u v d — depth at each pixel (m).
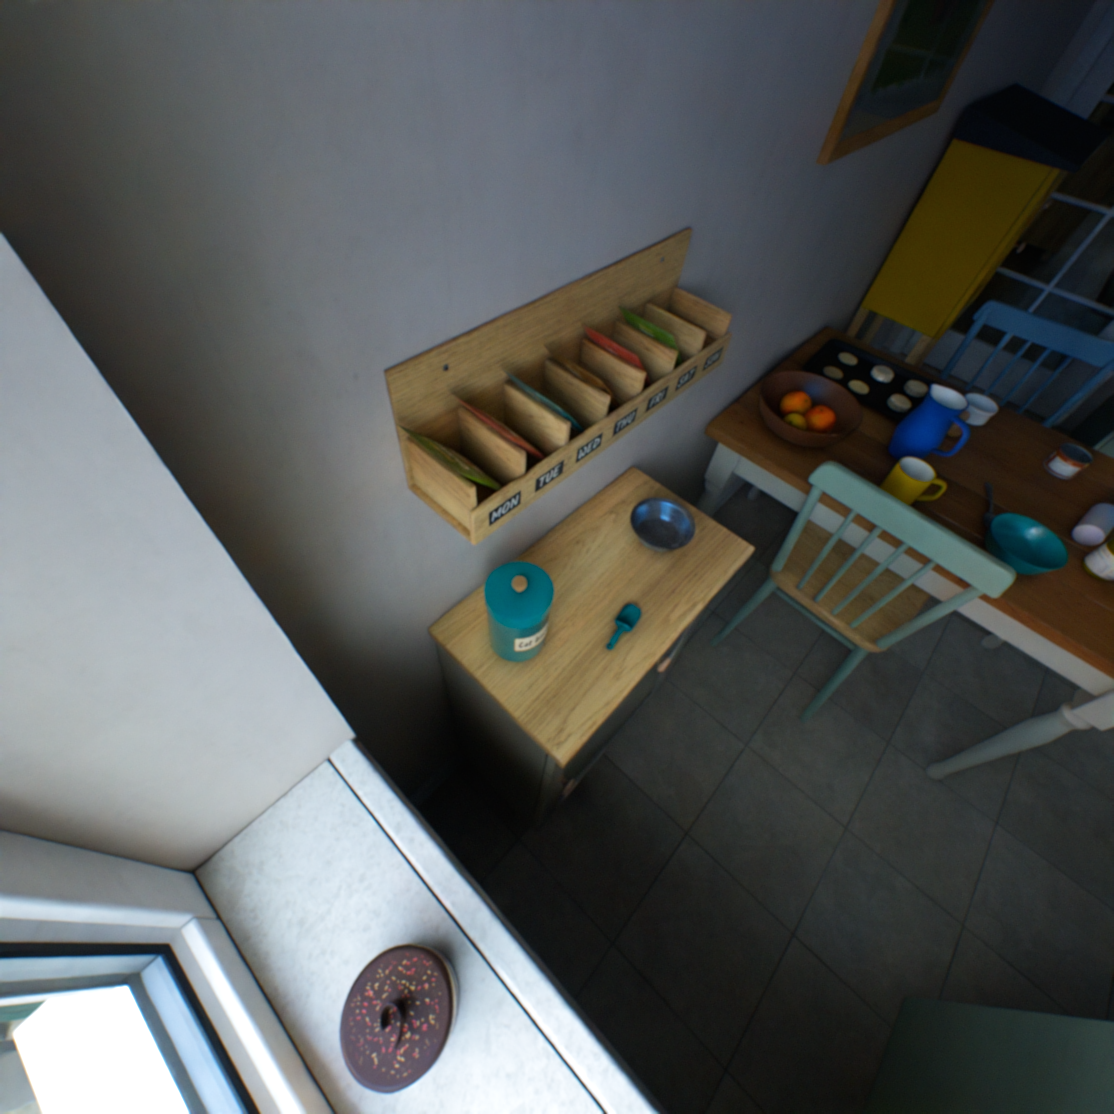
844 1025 1.259
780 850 1.476
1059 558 1.136
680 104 0.617
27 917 0.300
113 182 0.300
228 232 0.356
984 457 1.409
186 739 0.393
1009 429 1.494
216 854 0.517
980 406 1.522
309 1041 0.443
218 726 0.411
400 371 0.524
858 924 1.385
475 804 1.485
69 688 0.296
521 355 0.652
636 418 0.737
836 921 1.385
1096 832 1.573
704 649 1.840
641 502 1.070
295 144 0.355
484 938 0.494
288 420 0.473
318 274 0.418
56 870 0.331
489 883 1.375
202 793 0.447
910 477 1.193
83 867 0.358
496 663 0.875
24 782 0.310
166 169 0.314
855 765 1.637
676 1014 1.248
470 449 0.653
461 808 1.476
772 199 0.942
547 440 0.660
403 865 0.524
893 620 1.439
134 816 0.399
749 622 1.921
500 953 0.488
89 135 0.283
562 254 0.615
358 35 0.346
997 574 1.002
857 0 0.770
